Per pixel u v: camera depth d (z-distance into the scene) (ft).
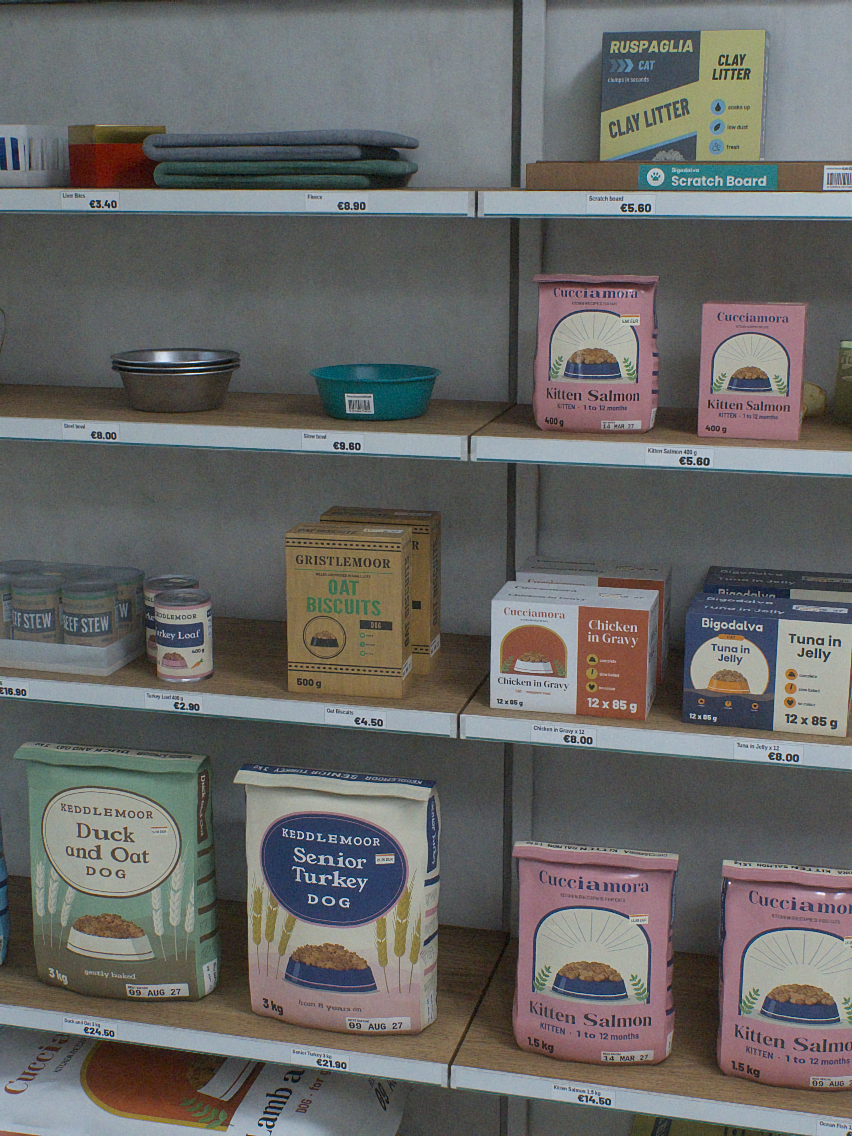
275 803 7.127
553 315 6.671
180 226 7.830
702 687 6.629
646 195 6.374
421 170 7.485
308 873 7.121
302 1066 7.200
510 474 7.835
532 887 6.942
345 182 6.763
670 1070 6.993
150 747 8.518
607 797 7.959
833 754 6.429
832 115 6.999
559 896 6.885
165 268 7.897
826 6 6.907
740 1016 6.833
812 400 7.038
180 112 7.702
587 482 7.627
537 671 6.779
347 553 6.877
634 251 7.333
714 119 6.800
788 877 6.650
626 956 6.874
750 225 7.185
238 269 7.808
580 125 7.266
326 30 7.446
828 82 6.973
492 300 7.541
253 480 8.036
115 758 7.331
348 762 8.258
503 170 7.394
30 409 7.382
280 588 8.132
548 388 6.735
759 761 6.510
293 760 8.331
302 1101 7.599
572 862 6.839
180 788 7.308
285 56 7.519
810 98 7.005
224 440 6.935
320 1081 7.765
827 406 7.062
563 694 6.774
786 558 7.480
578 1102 6.907
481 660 7.523
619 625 6.648
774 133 7.073
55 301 8.077
